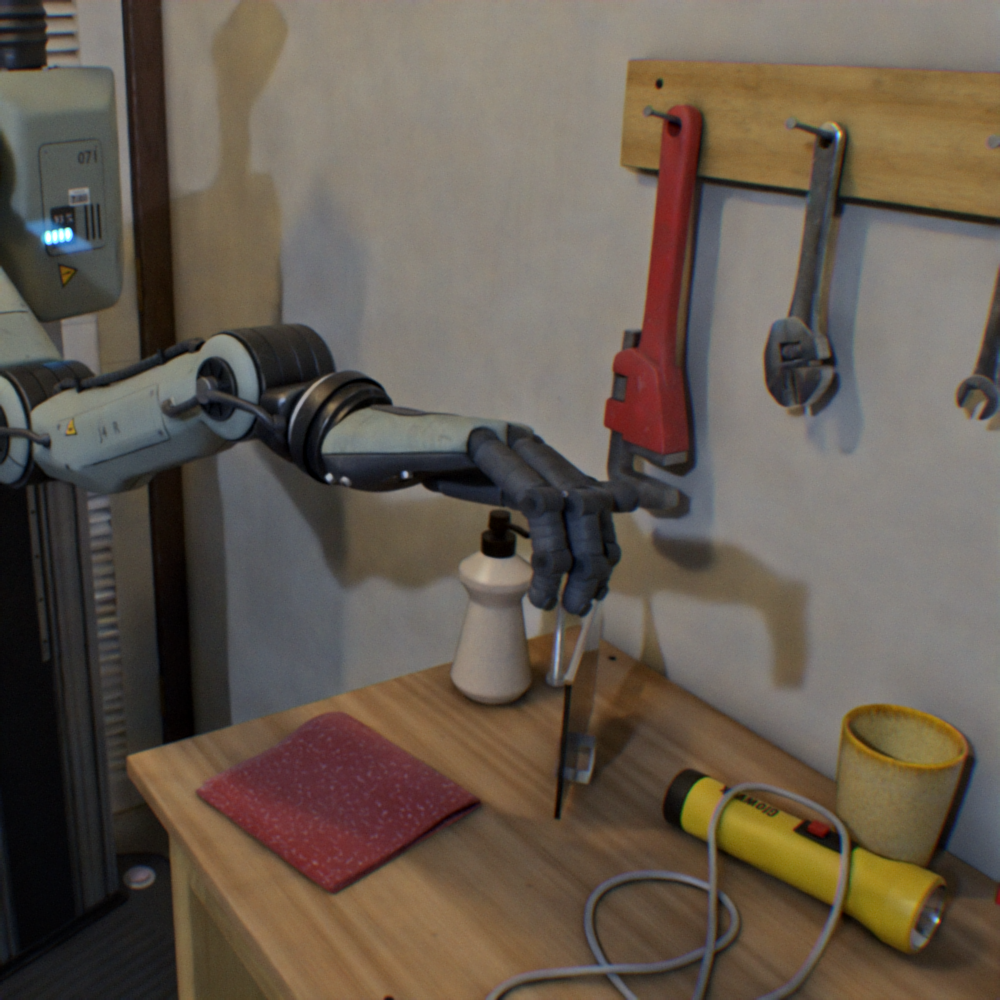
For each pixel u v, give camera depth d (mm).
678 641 1110
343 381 661
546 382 1217
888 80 800
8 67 1178
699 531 1062
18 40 1167
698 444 1045
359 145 1454
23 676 1546
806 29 871
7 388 906
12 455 909
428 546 1476
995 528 809
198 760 1018
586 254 1130
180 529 2228
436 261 1353
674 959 787
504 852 896
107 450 820
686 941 803
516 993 764
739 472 1008
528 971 781
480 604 1066
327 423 652
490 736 1042
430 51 1291
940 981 759
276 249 1700
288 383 697
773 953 789
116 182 1236
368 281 1492
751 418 986
